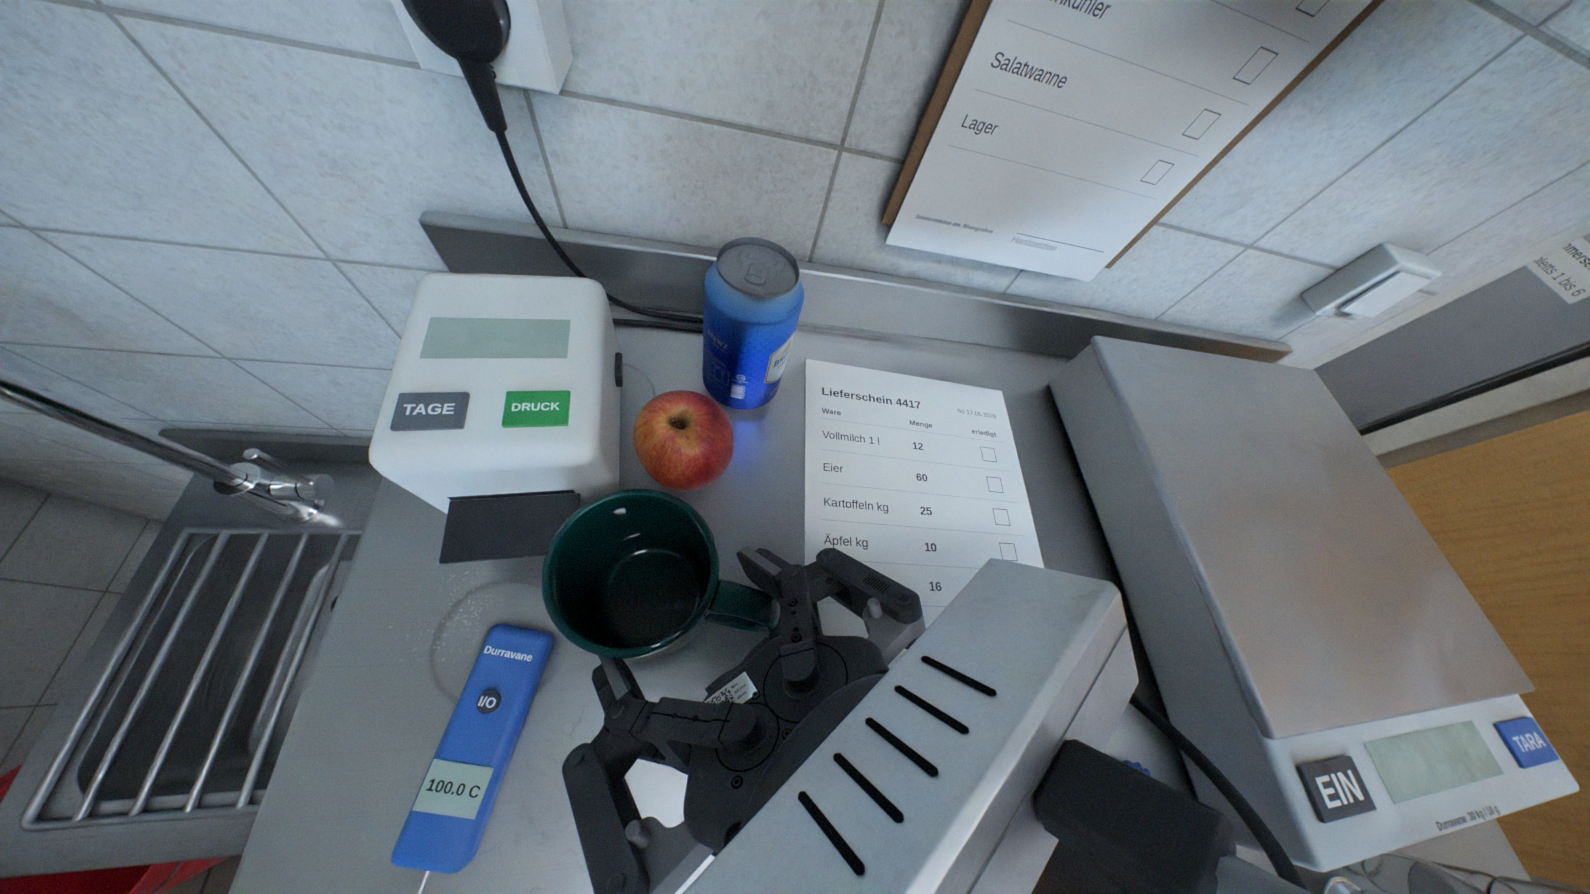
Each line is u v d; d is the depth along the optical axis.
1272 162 0.295
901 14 0.217
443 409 0.204
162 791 0.445
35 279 0.322
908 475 0.354
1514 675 0.310
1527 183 0.314
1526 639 0.748
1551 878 0.708
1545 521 0.735
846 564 0.191
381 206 0.292
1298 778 0.243
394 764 0.210
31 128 0.234
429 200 0.291
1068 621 0.065
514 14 0.180
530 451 0.210
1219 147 0.274
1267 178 0.305
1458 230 0.352
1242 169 0.299
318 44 0.212
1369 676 0.278
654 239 0.332
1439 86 0.253
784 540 0.309
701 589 0.274
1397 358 1.043
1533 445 0.750
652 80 0.238
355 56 0.218
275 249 0.315
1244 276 0.393
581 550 0.216
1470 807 0.259
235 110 0.235
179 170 0.260
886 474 0.350
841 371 0.387
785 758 0.101
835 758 0.061
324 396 0.486
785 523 0.314
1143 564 0.331
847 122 0.263
